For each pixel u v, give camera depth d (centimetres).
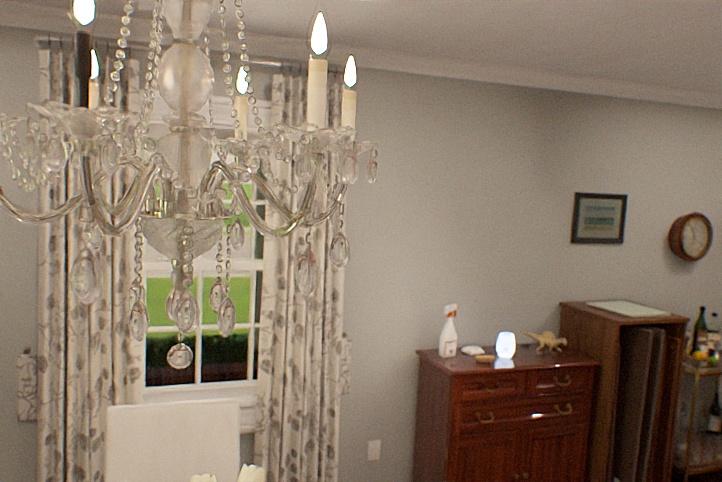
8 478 271.1
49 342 257.7
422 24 246.6
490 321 349.7
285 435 298.2
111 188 263.6
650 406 328.9
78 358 264.0
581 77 344.0
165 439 219.5
